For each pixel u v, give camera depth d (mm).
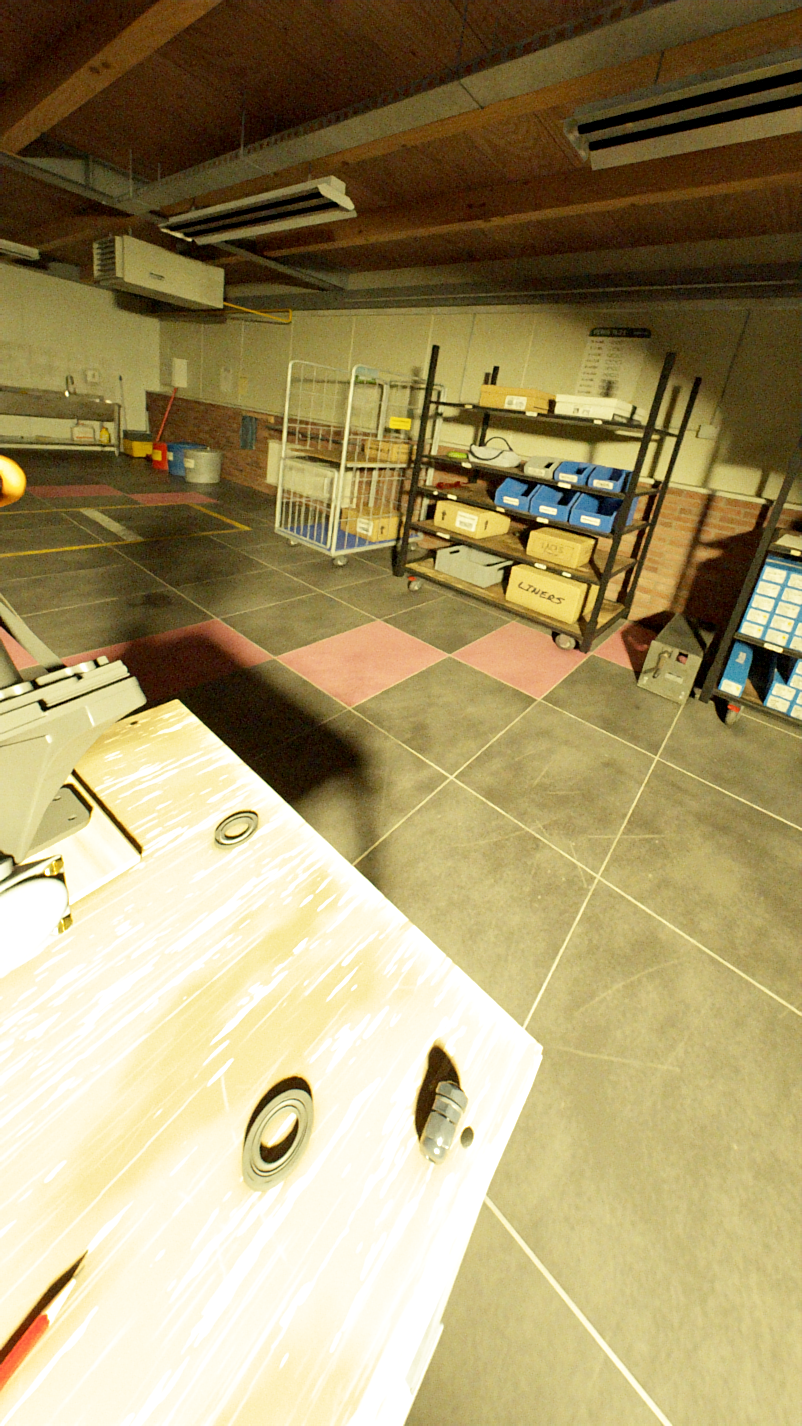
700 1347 513
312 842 446
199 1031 305
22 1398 190
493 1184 603
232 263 4007
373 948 366
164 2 1164
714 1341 518
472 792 1240
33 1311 207
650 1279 550
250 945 356
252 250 3158
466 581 2497
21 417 5079
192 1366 201
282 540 3168
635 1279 549
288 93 1657
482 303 3023
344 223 2650
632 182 1755
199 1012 314
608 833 1170
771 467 2282
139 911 368
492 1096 294
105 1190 241
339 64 1480
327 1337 211
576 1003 809
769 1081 743
